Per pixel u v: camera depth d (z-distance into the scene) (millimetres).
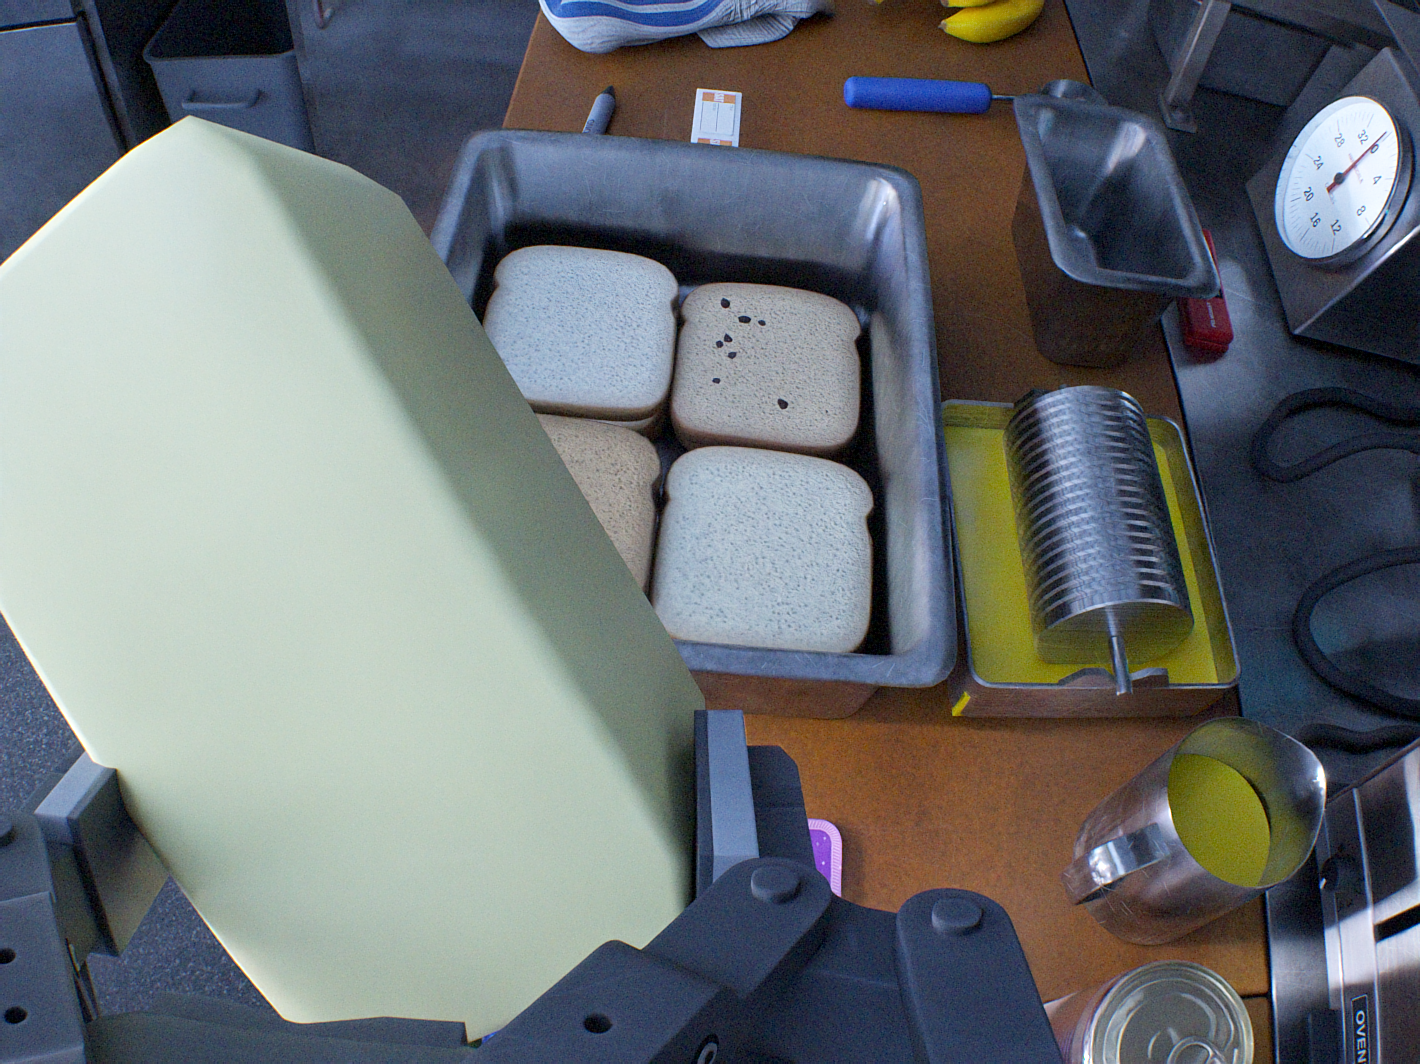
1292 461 659
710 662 442
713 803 128
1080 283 608
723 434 591
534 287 613
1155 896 442
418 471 119
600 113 752
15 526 120
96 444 118
